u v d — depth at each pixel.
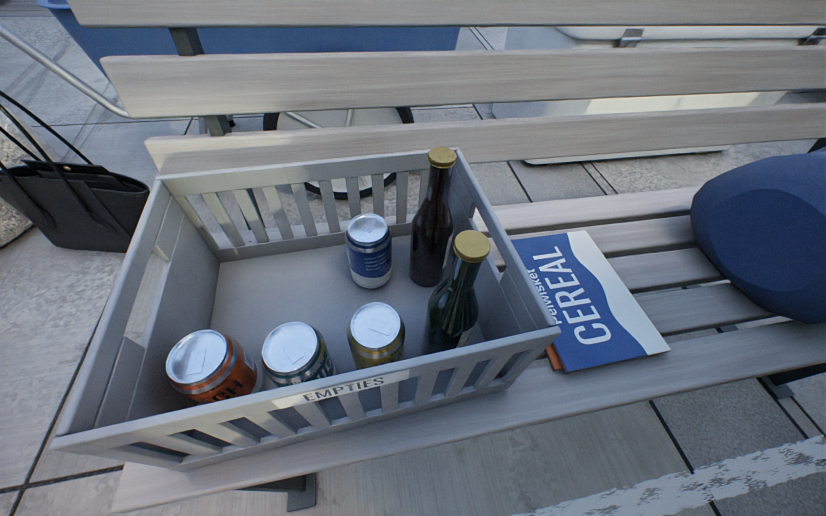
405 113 1.048
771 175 0.478
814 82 0.609
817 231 0.435
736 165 1.607
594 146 0.605
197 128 1.560
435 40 0.949
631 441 0.805
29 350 0.866
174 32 0.392
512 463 0.763
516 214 0.645
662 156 1.622
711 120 0.619
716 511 0.725
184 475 0.355
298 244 0.535
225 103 0.444
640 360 0.467
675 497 0.736
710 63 0.544
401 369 0.263
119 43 0.818
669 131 0.616
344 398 0.289
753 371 0.465
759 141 0.677
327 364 0.358
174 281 0.384
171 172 0.488
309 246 0.545
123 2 0.362
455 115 1.769
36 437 0.745
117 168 1.346
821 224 0.430
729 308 0.531
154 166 1.367
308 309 0.481
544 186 1.421
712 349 0.484
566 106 1.248
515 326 0.363
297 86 0.448
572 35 1.048
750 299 0.542
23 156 1.085
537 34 1.242
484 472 0.748
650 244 0.613
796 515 0.728
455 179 0.480
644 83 0.544
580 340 0.464
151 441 0.254
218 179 0.409
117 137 1.481
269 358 0.321
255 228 0.488
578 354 0.451
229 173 0.407
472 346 0.277
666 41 1.112
